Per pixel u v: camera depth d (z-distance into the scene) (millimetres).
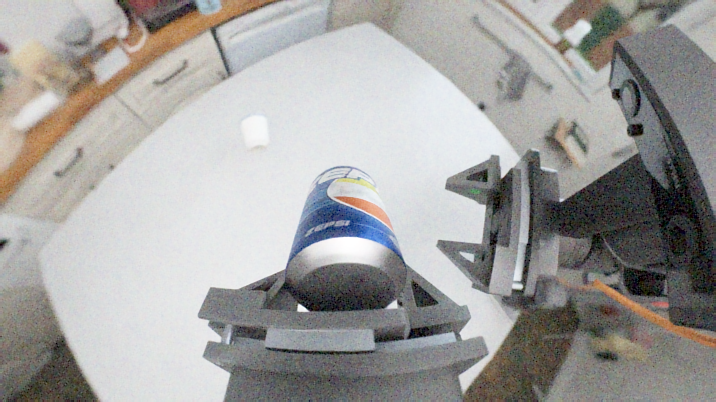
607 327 1102
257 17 576
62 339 670
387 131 610
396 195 562
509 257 109
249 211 492
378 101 636
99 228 390
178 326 386
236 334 78
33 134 251
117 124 456
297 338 67
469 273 130
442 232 558
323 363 57
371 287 100
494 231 145
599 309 961
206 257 446
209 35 506
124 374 307
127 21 370
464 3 772
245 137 476
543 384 1169
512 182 119
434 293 103
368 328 68
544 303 380
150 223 433
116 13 325
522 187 117
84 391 619
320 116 588
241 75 590
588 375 971
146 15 358
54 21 208
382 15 1023
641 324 821
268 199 507
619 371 782
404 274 100
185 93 617
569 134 699
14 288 315
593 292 291
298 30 775
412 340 68
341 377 56
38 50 193
